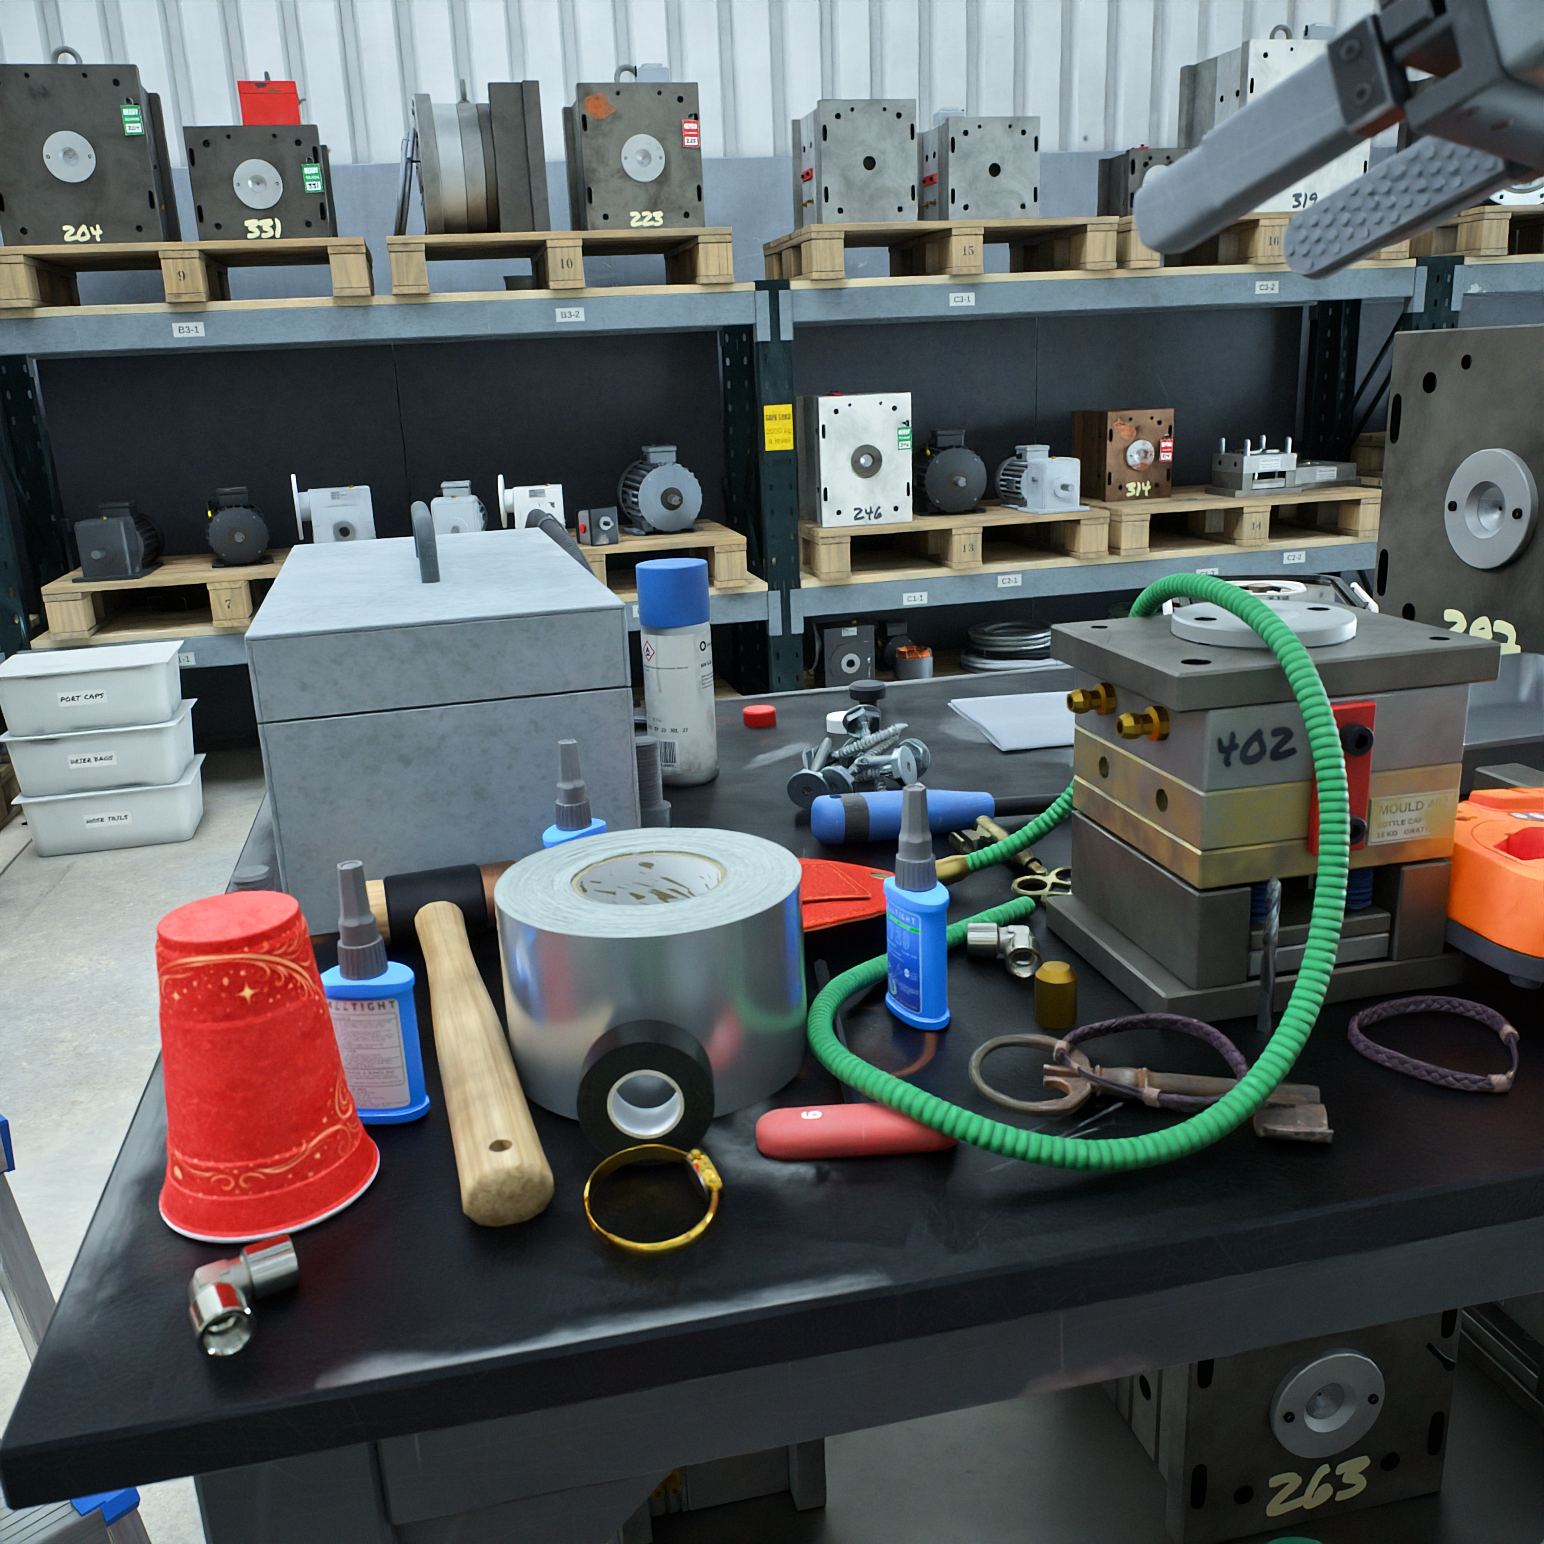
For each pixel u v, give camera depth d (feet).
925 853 1.993
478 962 2.354
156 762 12.092
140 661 11.911
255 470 14.499
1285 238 1.261
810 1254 1.537
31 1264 3.138
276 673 2.363
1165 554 14.842
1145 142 15.999
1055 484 14.392
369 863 2.490
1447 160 1.138
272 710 2.378
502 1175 1.595
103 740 11.938
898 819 2.811
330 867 2.475
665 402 15.217
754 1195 1.652
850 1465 4.063
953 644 16.714
